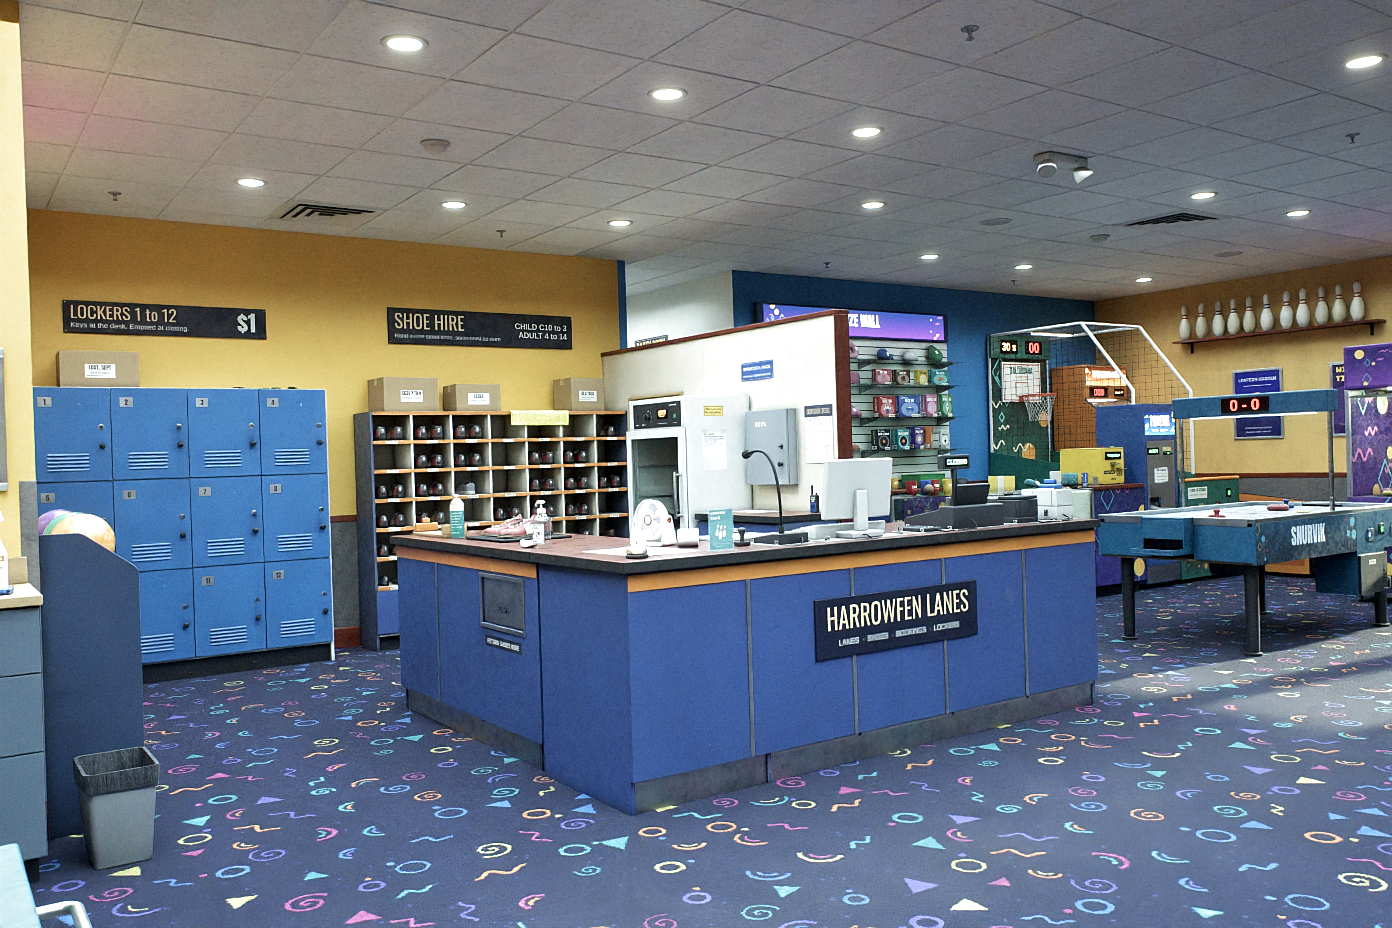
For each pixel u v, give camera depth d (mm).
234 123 5282
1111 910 3028
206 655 6889
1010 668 5067
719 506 7316
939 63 4760
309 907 3220
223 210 7029
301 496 7226
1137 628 7629
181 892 3369
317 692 6313
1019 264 10047
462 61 4561
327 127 5388
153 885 3434
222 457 6957
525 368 8684
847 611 4500
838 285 10543
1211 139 6098
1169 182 7074
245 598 7022
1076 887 3192
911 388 11007
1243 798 3941
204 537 6891
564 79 4811
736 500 7396
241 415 7024
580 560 4138
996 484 8890
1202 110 5560
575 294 8944
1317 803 3865
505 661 4768
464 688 5139
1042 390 12127
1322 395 6890
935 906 3088
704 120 5458
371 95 4945
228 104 5008
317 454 7287
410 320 8148
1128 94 5265
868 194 7135
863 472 4683
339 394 7864
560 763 4379
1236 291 11383
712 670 4128
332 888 3360
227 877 3480
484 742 5045
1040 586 5194
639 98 5095
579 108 5212
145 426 6713
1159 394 12116
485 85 4870
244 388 7056
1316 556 6769
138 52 4363
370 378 7991
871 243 8810
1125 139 6042
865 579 4570
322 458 7305
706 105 5225
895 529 5124
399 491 7736
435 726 5399
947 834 3661
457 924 3067
